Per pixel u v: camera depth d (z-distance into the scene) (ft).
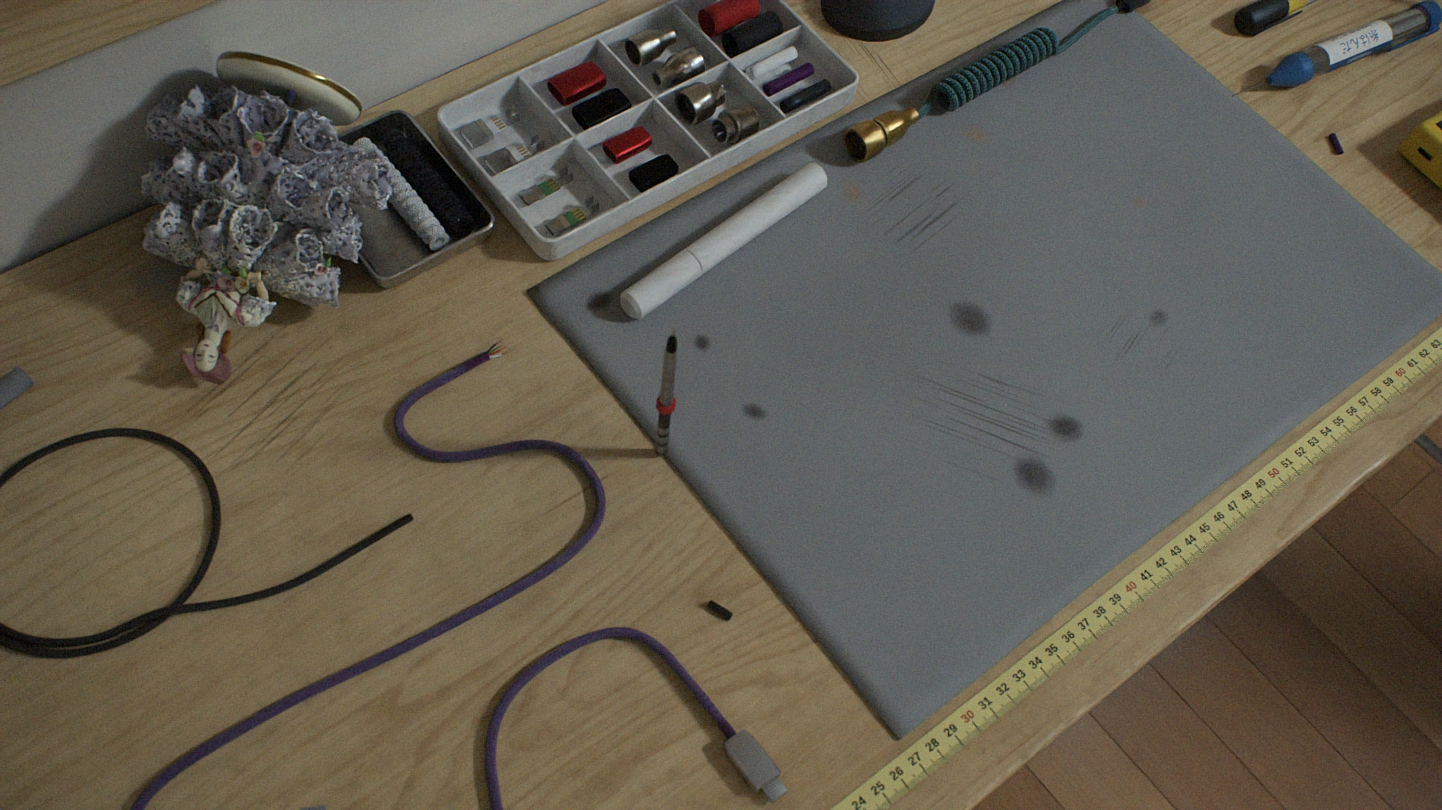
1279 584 4.792
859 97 2.393
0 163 1.896
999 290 2.206
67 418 1.915
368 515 1.892
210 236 1.895
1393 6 2.675
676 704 1.807
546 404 2.013
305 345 2.017
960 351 2.137
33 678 1.729
